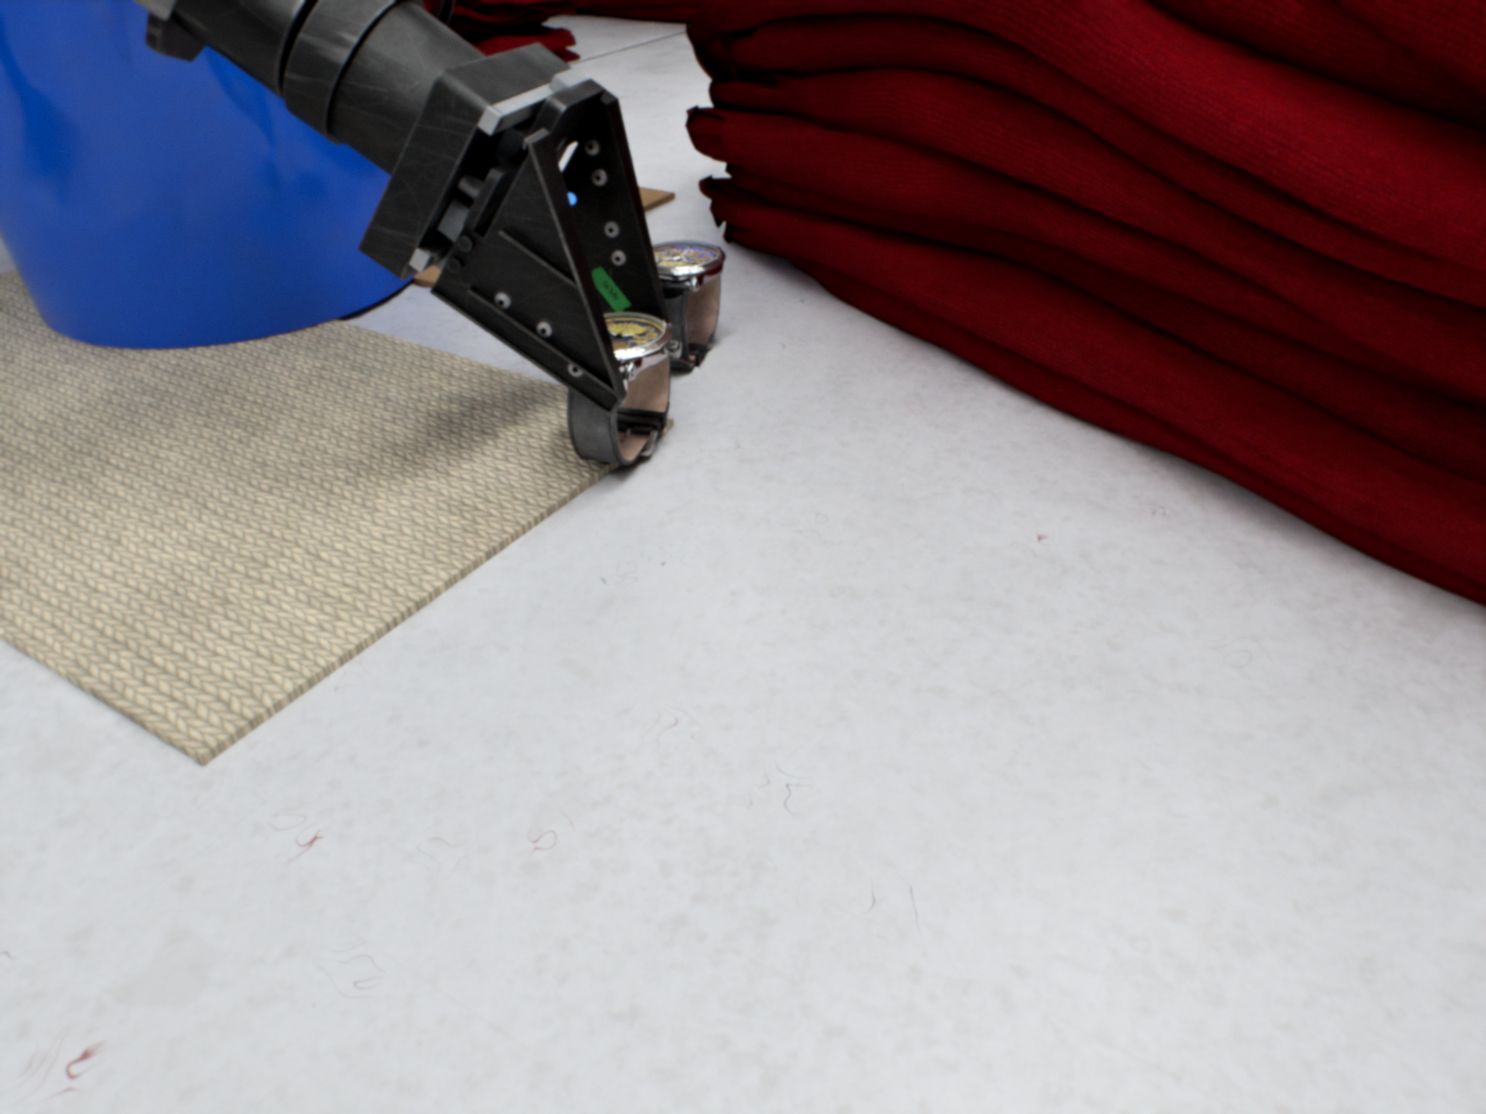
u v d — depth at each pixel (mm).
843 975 247
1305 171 325
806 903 264
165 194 492
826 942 255
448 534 395
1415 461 364
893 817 286
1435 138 312
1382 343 348
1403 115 325
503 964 252
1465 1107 220
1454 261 300
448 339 552
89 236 502
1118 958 249
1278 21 341
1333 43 332
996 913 260
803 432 461
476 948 256
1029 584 369
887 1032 236
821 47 525
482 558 385
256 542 394
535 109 371
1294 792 290
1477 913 257
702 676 334
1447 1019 235
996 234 479
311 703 328
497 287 378
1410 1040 232
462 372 509
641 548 392
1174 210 380
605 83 1057
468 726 318
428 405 482
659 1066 231
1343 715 313
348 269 560
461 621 359
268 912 265
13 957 256
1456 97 315
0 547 395
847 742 309
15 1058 235
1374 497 350
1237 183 354
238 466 440
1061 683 327
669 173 792
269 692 326
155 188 490
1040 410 473
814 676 332
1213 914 259
